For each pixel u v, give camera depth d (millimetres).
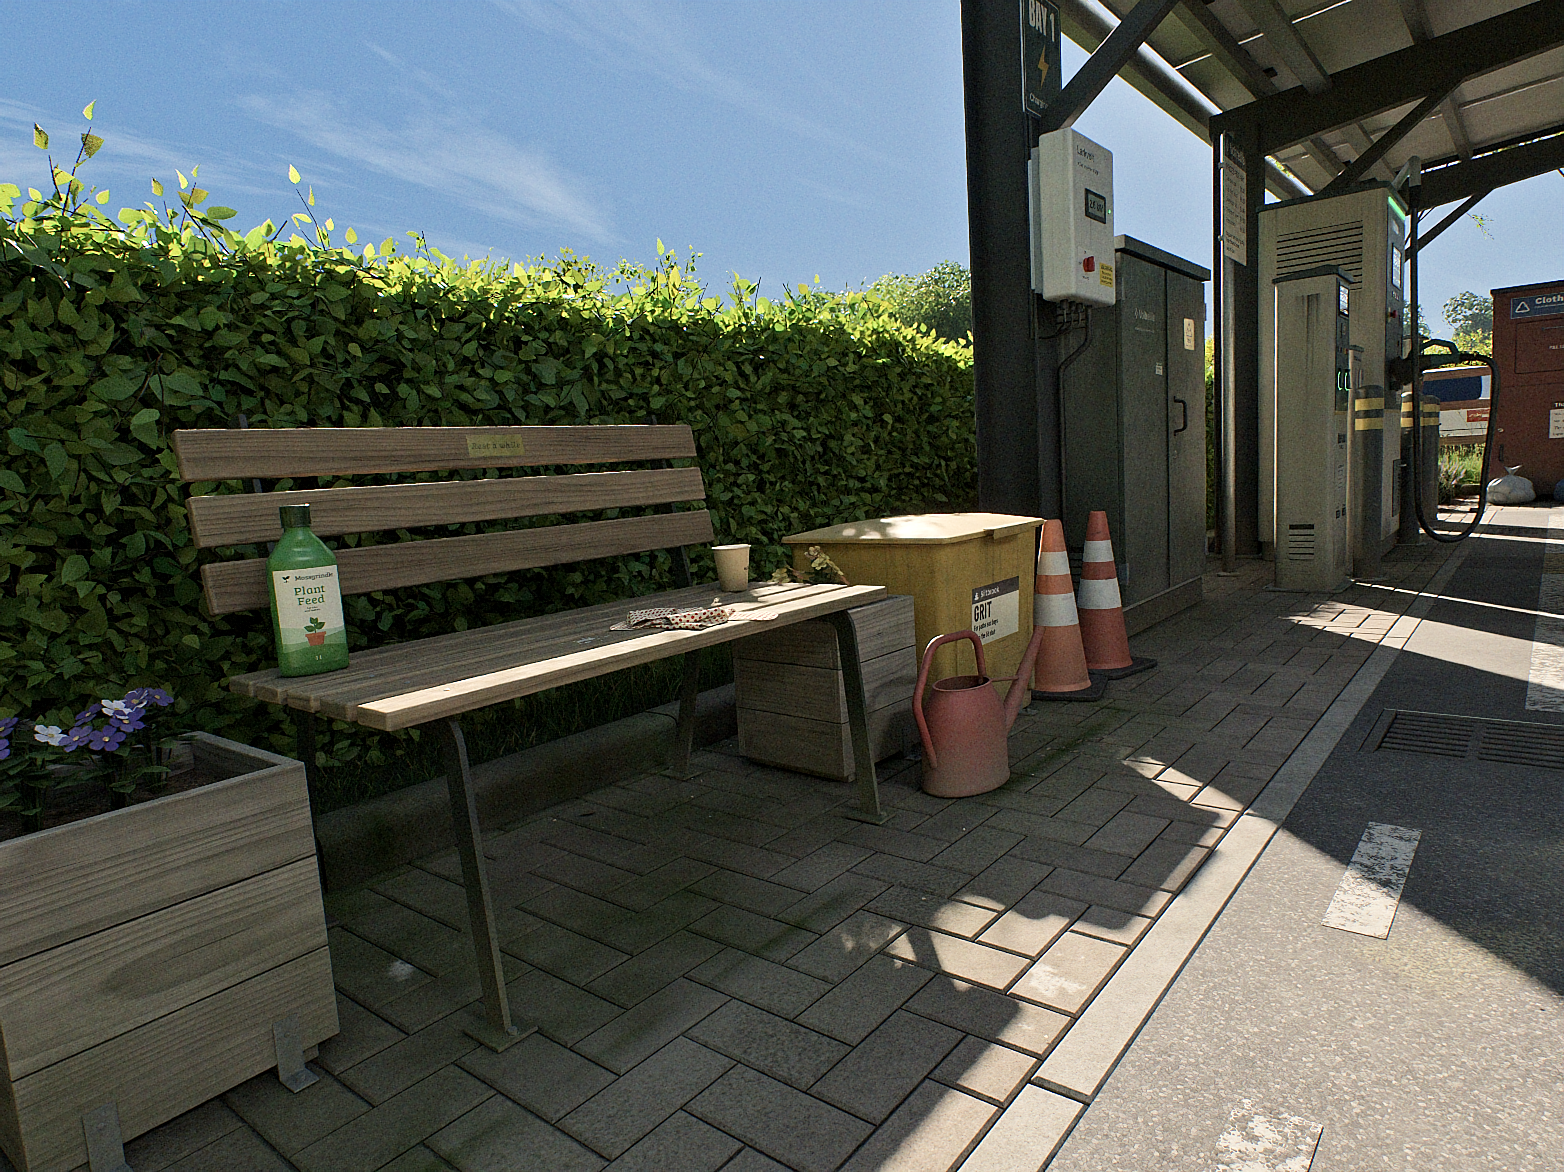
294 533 1332
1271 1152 938
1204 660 3044
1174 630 3555
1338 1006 1170
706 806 2009
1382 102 4890
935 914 1470
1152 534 3600
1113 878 1562
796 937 1428
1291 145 5217
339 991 1364
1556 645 2940
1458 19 4860
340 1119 1078
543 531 1831
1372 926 1351
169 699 1236
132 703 1205
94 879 996
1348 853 1591
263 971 1134
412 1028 1250
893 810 1918
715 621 1587
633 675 2675
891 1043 1153
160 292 1933
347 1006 1313
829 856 1712
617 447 2007
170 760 1215
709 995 1284
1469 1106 985
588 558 1904
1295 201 5007
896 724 2210
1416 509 4837
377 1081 1143
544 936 1479
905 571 2283
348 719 1159
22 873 948
